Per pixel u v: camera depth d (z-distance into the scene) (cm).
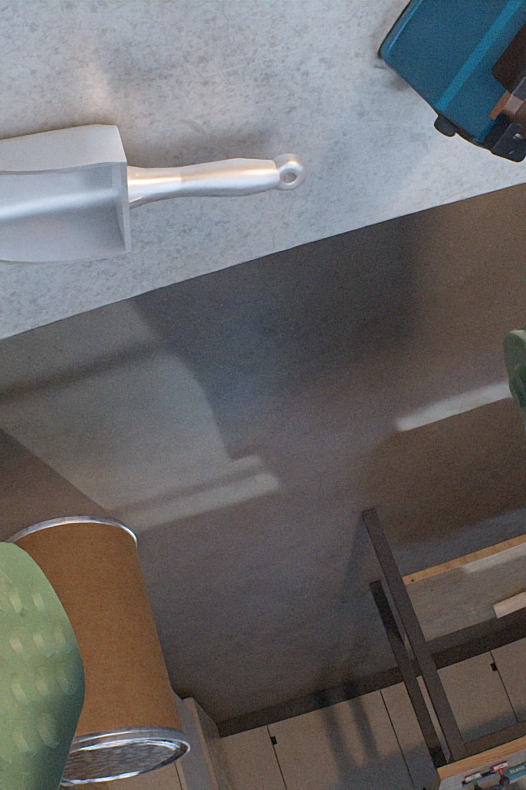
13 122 45.7
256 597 326.7
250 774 425.7
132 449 229.2
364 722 433.0
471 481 298.7
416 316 217.1
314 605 348.8
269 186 49.0
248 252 58.9
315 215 57.8
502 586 307.1
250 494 264.0
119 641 229.0
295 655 392.3
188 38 44.6
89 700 216.5
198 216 55.1
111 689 219.3
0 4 39.7
